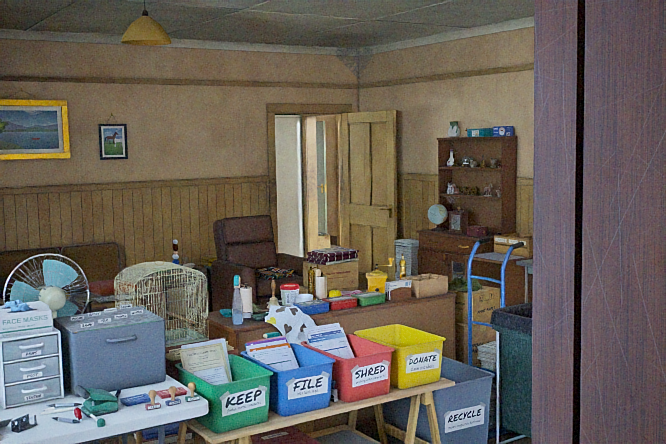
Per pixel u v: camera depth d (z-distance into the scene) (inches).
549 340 10.79
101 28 274.60
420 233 299.37
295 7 238.97
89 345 123.97
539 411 11.03
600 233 9.96
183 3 228.44
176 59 308.62
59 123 285.72
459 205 304.10
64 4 226.37
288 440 146.20
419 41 317.25
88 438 110.42
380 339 163.04
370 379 143.49
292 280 292.75
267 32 292.71
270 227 315.93
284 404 134.74
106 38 292.10
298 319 168.86
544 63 10.51
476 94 293.77
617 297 9.81
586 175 10.07
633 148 9.47
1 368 118.22
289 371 133.64
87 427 110.88
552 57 10.39
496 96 285.31
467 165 294.41
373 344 150.88
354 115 344.59
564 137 10.32
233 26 275.85
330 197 520.40
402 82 329.17
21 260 273.57
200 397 122.99
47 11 237.65
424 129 320.09
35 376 121.17
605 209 9.87
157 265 158.94
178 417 117.61
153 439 158.19
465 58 297.29
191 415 118.74
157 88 305.33
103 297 268.79
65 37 284.36
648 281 9.43
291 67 336.75
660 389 9.40
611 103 9.68
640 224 9.46
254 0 225.78
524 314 177.19
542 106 10.60
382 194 334.00
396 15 258.22
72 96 288.12
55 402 121.92
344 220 356.21
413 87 324.00
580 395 10.43
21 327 120.24
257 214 332.61
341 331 156.98
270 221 317.06
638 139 9.40
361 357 141.08
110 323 127.73
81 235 293.20
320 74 344.87
